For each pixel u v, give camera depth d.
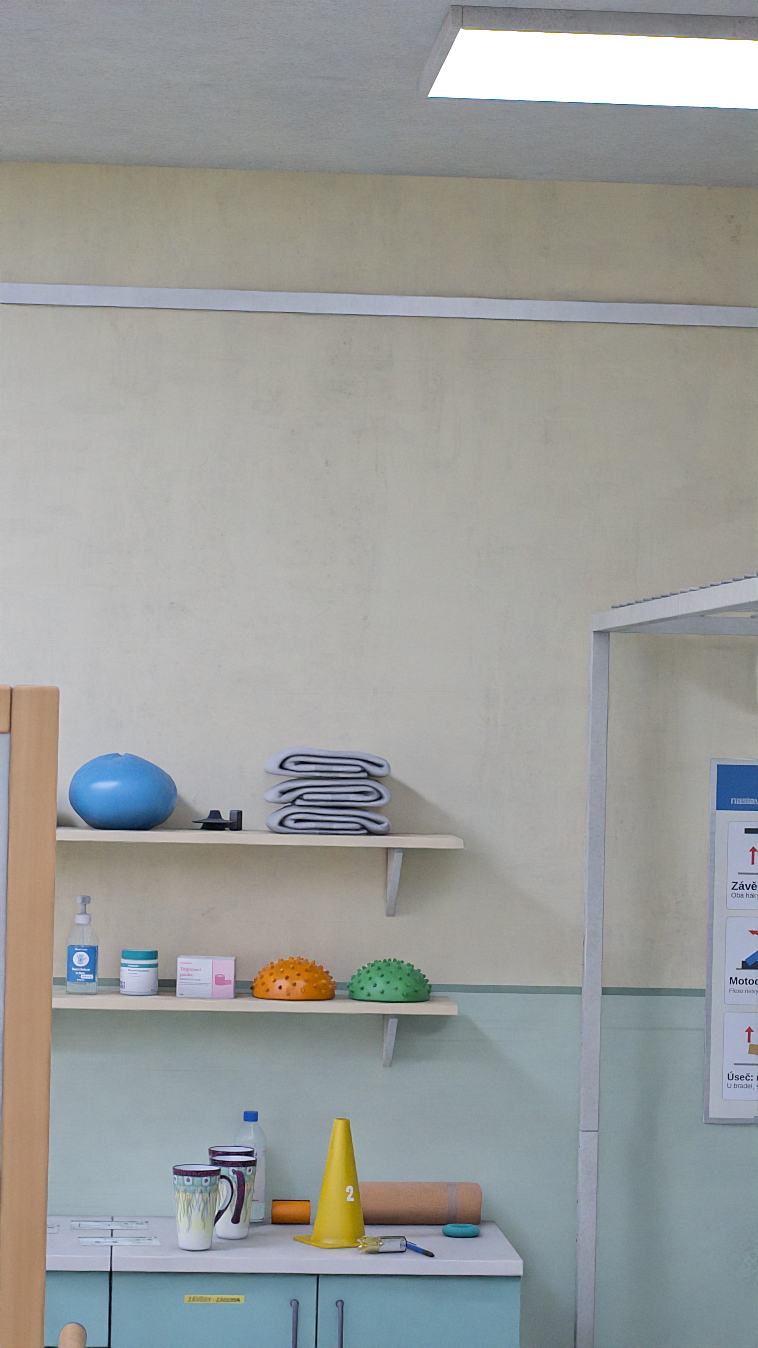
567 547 6.728
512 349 6.725
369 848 6.692
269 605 6.683
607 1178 6.719
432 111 6.007
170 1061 6.658
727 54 5.284
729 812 6.738
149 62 5.619
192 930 6.665
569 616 6.727
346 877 6.688
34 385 6.655
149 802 6.451
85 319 6.664
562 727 6.723
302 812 6.506
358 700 6.694
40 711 2.711
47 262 6.659
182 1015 6.661
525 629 6.720
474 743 6.710
